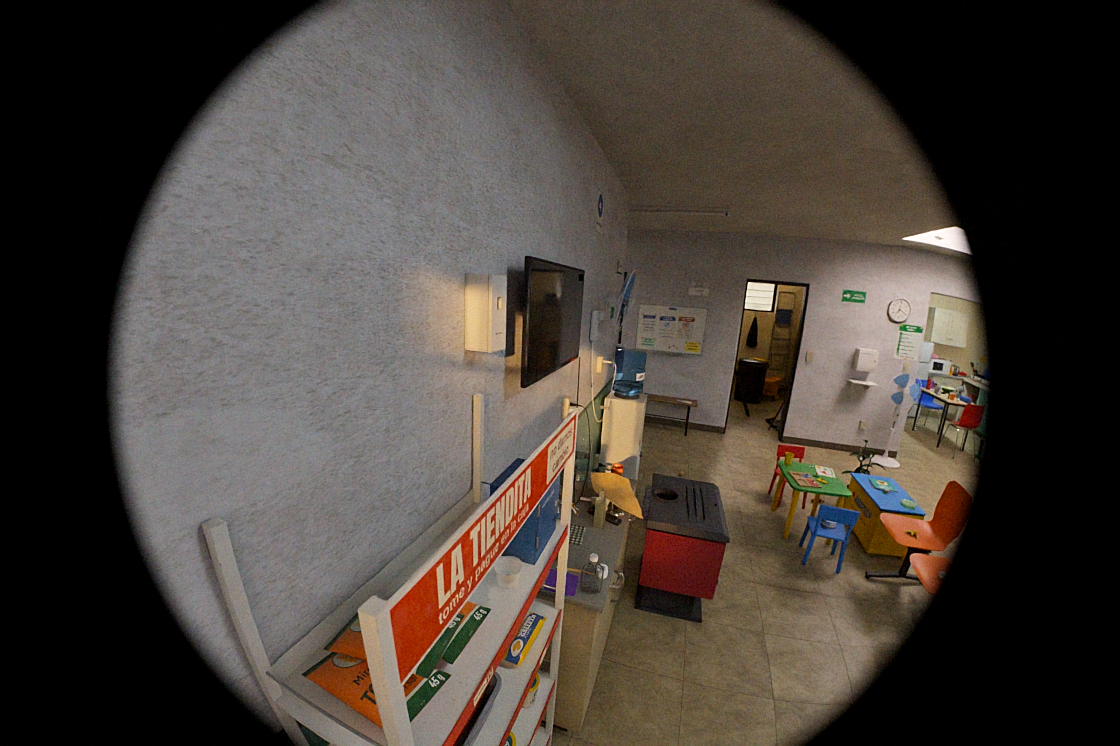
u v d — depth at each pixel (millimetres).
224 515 498
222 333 475
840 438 4818
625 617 2191
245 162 462
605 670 1839
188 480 446
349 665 591
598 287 2646
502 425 1399
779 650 1925
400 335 829
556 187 1627
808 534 3017
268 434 560
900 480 3969
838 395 4732
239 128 440
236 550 518
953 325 6102
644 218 4390
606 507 1873
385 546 857
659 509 2190
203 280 440
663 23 1061
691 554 2047
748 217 3823
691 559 2053
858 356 4462
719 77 1343
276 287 544
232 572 483
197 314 440
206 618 463
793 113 1530
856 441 4753
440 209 901
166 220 379
